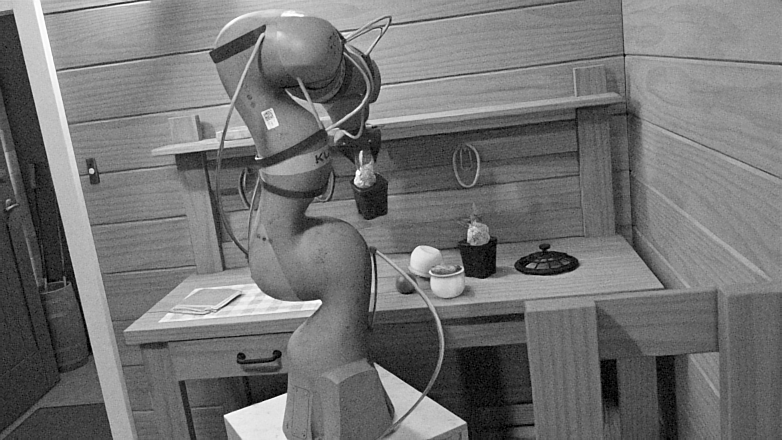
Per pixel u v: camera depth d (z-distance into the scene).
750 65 1.167
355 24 2.150
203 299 1.983
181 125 2.207
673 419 1.915
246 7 2.172
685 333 0.971
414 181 2.245
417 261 1.939
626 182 2.177
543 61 2.118
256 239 1.391
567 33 2.093
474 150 2.100
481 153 2.150
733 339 0.917
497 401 2.392
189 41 2.215
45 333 3.735
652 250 1.970
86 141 2.327
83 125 2.316
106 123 2.306
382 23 2.141
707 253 1.479
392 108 2.198
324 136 1.326
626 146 2.151
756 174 1.177
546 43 2.106
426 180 2.240
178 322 1.873
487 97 2.160
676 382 1.844
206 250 2.296
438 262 1.943
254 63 1.242
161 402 1.930
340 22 2.153
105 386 2.498
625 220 2.204
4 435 3.297
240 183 2.194
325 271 1.380
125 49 2.242
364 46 2.163
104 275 2.438
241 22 1.248
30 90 3.896
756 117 1.154
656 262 1.937
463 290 1.809
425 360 2.384
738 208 1.275
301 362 1.436
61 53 2.267
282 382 2.460
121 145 2.318
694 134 1.490
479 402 2.400
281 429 1.525
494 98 2.159
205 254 2.300
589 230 2.151
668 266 1.815
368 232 2.246
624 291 1.695
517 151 2.137
